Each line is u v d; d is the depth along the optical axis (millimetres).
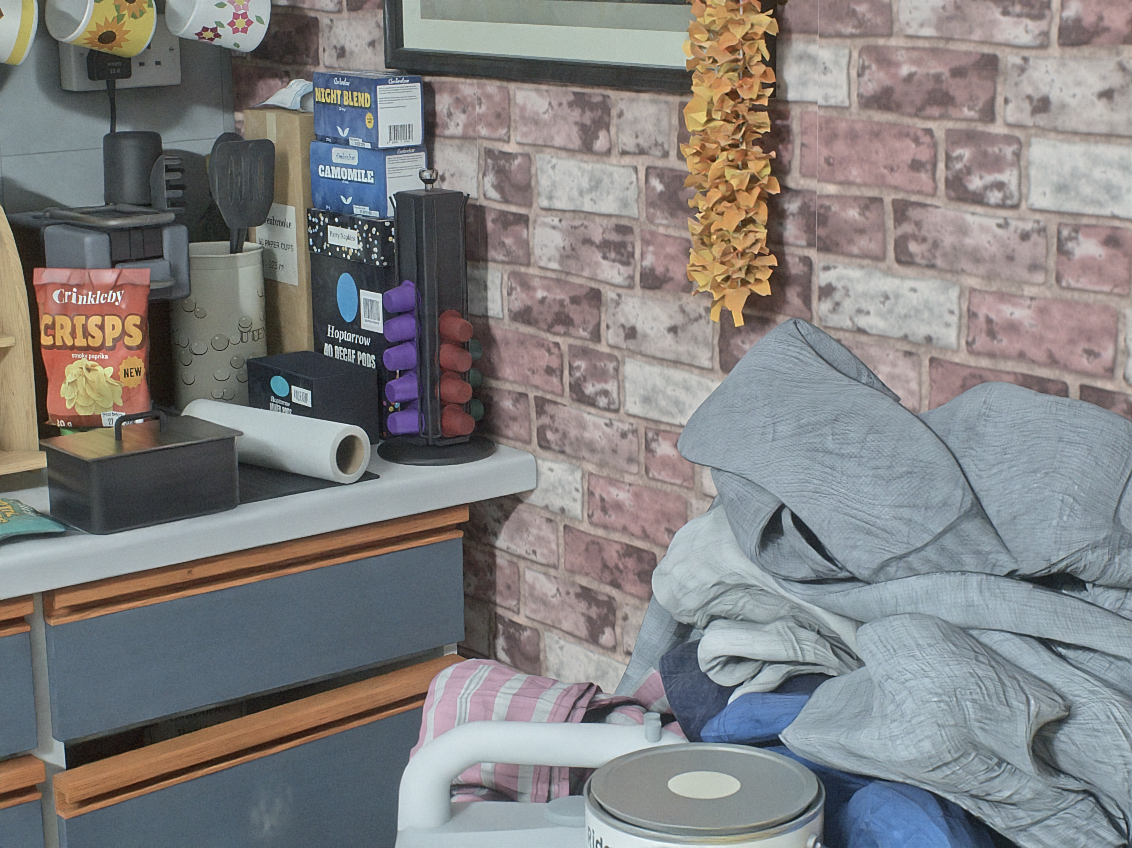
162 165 2614
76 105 2770
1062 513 1483
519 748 1568
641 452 2356
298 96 2635
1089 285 1862
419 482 2409
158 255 2468
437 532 2484
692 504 2304
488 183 2497
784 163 2124
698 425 1681
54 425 2543
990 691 1389
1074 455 1504
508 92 2444
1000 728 1391
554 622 2523
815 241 2107
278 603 2360
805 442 1593
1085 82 1835
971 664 1400
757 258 2116
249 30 2593
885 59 2003
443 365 2458
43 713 2235
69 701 2229
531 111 2417
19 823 2218
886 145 2018
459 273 2462
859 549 1517
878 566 1507
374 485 2381
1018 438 1531
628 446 2372
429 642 2490
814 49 2071
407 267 2459
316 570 2382
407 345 2464
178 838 2306
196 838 2320
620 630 2430
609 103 2313
